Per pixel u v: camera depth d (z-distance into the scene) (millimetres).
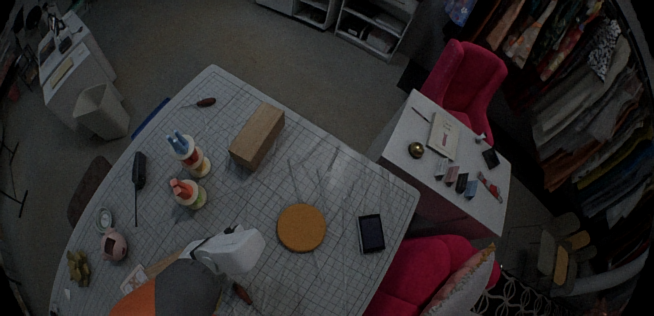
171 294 205
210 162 688
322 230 639
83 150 1371
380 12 2204
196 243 391
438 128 1138
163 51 2005
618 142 814
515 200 1974
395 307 853
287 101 1964
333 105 2028
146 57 1937
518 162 2225
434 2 1813
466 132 1204
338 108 2023
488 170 1118
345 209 703
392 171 1122
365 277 619
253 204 660
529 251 1724
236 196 660
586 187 1420
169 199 609
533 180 2166
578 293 1017
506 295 1473
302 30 2436
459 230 1179
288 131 785
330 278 603
